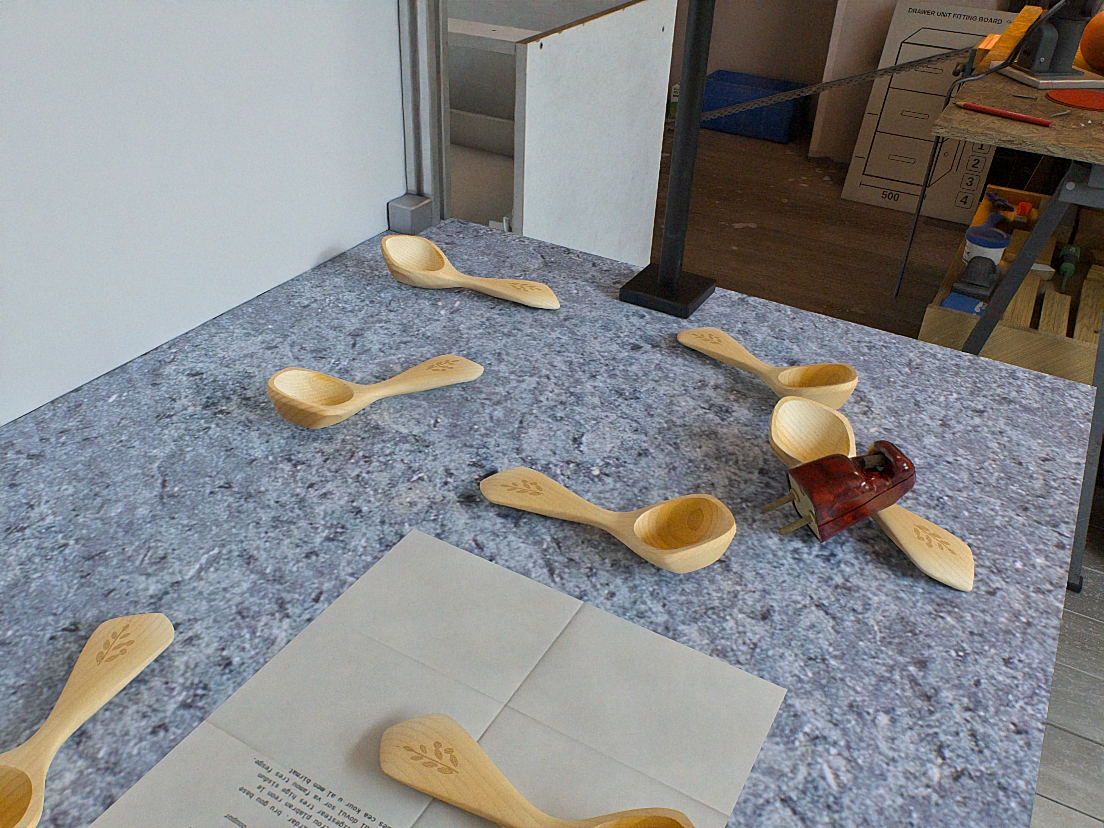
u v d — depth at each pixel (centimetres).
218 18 62.3
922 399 64.4
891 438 60.3
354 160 78.6
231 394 61.6
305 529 50.7
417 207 83.5
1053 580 49.6
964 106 145.9
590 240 164.5
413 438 58.2
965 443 60.1
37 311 57.3
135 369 63.7
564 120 142.0
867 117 324.1
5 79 51.4
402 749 38.0
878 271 280.7
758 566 49.6
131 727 39.7
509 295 72.6
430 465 55.9
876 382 66.1
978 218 208.7
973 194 312.5
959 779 39.2
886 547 51.3
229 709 40.7
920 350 70.3
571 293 76.0
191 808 36.7
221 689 41.6
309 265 77.6
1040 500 55.4
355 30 74.0
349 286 75.5
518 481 52.9
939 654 44.9
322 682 42.1
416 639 44.4
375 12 75.4
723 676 43.3
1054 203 141.1
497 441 58.3
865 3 328.1
